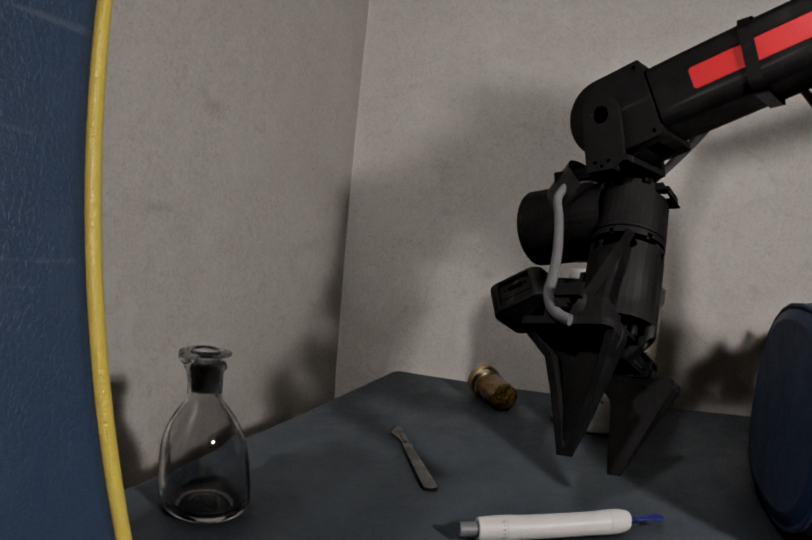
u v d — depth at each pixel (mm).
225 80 593
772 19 311
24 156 117
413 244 877
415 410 629
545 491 423
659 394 399
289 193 745
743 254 714
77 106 132
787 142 688
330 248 869
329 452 475
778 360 395
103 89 141
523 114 817
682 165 742
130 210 489
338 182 871
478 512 381
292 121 731
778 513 331
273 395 751
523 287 434
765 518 362
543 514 344
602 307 318
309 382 843
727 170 720
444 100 857
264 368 726
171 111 522
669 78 369
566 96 795
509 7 820
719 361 727
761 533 338
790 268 691
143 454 523
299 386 816
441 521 363
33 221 120
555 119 801
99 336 139
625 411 409
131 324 502
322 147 813
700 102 353
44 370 121
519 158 820
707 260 732
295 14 702
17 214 115
